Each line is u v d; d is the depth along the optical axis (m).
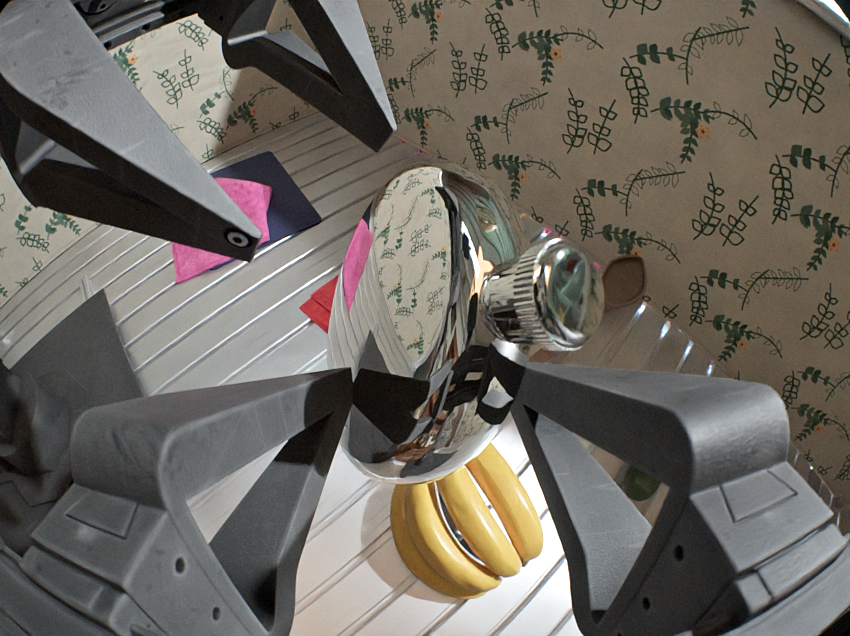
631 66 0.388
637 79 0.395
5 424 0.257
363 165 0.750
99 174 0.056
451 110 0.670
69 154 0.054
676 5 0.281
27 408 0.292
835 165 0.234
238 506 0.070
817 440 0.400
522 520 0.319
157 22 0.075
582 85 0.461
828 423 0.373
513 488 0.334
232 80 0.661
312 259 0.594
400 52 0.655
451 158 0.750
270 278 0.574
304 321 0.528
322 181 0.712
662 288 0.559
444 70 0.617
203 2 0.084
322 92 0.095
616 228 0.569
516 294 0.064
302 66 0.092
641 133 0.442
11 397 0.281
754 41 0.235
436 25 0.558
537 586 0.362
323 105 0.098
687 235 0.475
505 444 0.450
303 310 0.537
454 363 0.077
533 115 0.556
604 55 0.405
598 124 0.484
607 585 0.055
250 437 0.056
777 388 0.449
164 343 0.487
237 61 0.100
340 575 0.360
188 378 0.462
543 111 0.538
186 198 0.055
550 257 0.062
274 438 0.064
